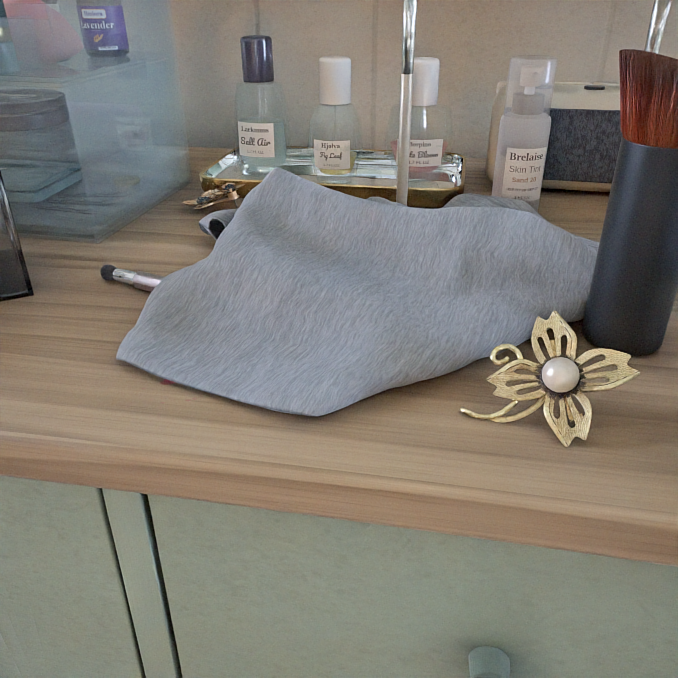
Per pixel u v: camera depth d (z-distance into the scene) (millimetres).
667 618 259
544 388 255
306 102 653
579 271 327
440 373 277
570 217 470
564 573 258
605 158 492
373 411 264
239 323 310
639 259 277
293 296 309
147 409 267
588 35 580
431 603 281
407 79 422
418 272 338
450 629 286
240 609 307
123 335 321
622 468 233
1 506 303
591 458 238
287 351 292
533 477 229
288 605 299
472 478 229
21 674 370
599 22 574
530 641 280
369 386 262
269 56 515
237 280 321
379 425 256
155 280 358
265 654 320
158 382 284
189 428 255
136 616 323
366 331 286
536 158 444
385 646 300
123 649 341
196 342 303
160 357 293
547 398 253
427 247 347
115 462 246
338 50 624
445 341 284
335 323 295
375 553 273
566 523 220
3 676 375
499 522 226
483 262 334
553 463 236
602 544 222
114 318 337
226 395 270
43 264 400
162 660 337
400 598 283
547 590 264
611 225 282
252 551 286
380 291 312
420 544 265
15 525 307
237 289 319
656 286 281
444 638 290
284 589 294
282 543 280
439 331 292
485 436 250
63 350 309
